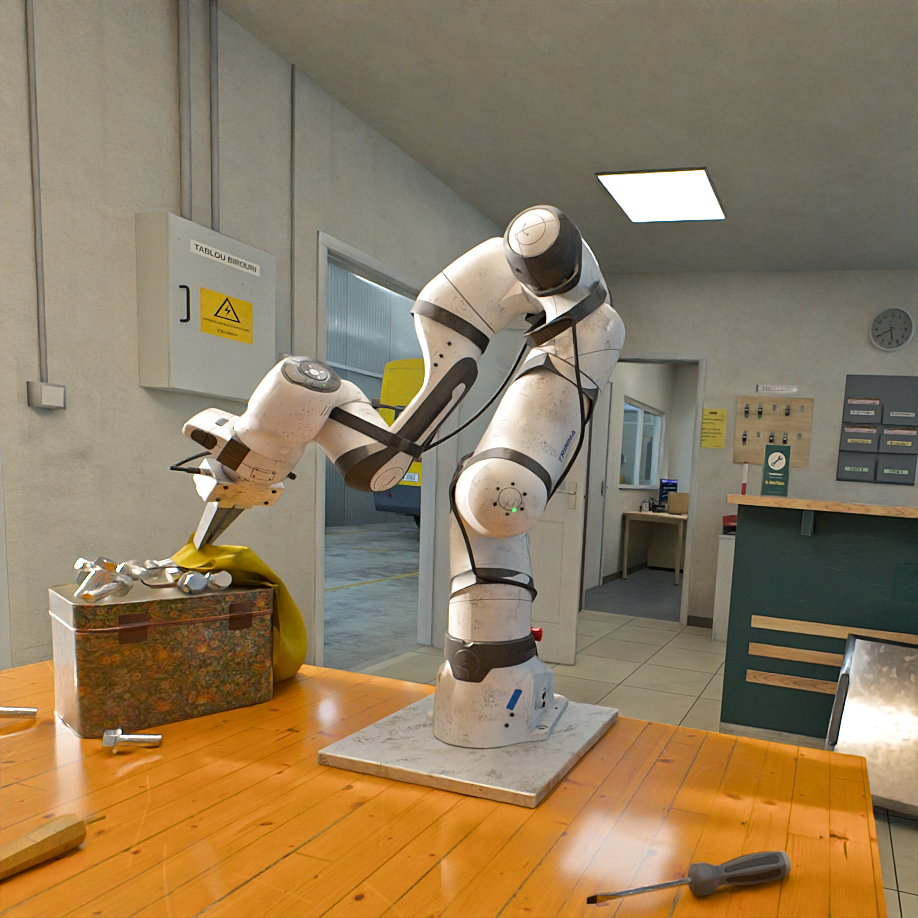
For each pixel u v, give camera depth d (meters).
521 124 2.883
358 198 2.966
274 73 2.497
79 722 0.814
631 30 2.225
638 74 2.465
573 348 0.817
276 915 0.528
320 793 0.724
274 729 0.882
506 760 0.801
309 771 0.772
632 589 6.439
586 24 2.212
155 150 2.114
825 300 4.513
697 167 3.152
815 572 2.601
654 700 3.253
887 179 3.141
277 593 1.019
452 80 2.590
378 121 2.946
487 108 2.774
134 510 2.161
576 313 0.819
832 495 4.623
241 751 0.811
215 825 0.648
